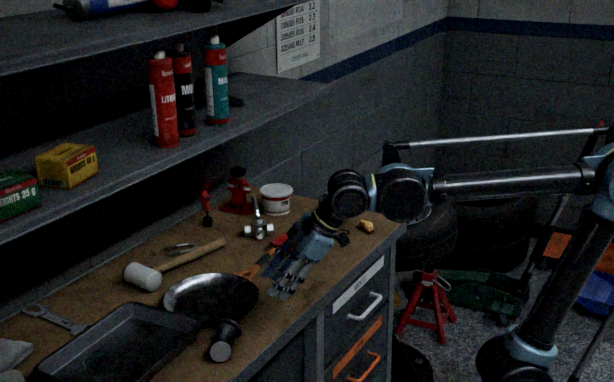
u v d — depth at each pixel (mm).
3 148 1667
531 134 1490
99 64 1861
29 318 1761
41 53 1272
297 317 1745
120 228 2041
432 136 4105
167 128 1647
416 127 3863
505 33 3808
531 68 3800
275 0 1853
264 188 2302
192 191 2290
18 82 1668
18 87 1670
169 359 1574
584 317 3365
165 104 1626
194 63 2179
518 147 3976
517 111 3912
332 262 1996
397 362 2926
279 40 2541
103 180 1485
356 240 2119
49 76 1736
